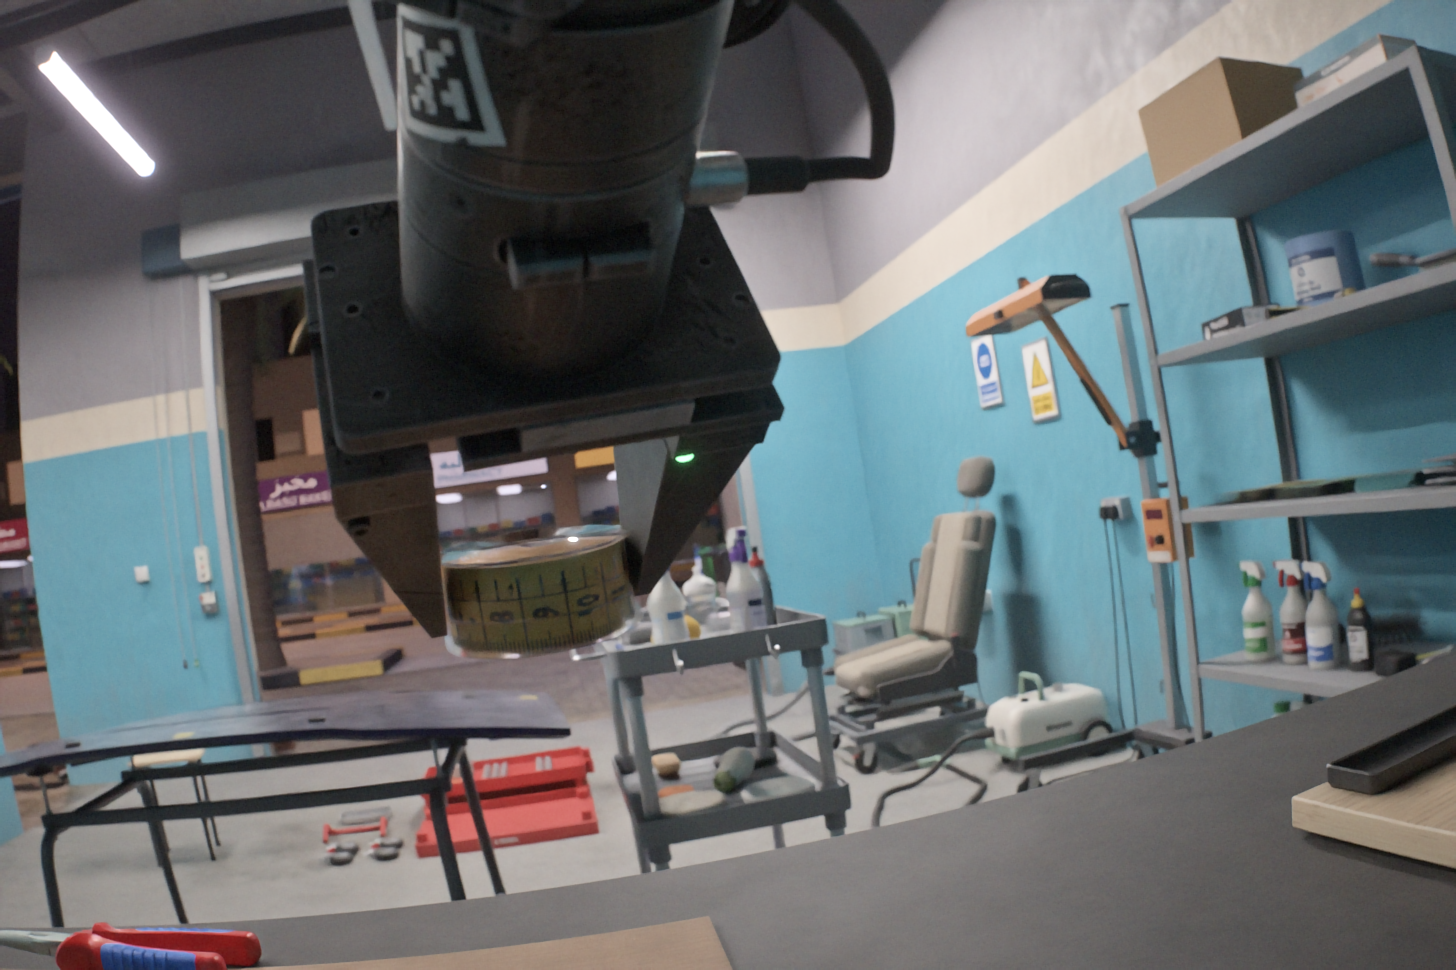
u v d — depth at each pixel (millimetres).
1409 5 1951
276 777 5567
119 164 5833
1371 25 2101
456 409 217
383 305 229
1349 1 2149
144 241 5683
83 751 1589
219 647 5874
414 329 227
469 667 10717
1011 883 501
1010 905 471
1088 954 398
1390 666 2016
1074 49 3523
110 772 5657
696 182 209
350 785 5206
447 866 1843
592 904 560
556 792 4286
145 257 5683
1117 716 3981
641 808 2253
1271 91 2276
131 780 2224
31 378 5658
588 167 179
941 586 4644
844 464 6735
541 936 514
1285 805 517
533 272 188
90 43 5366
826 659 6649
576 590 296
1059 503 4271
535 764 4638
